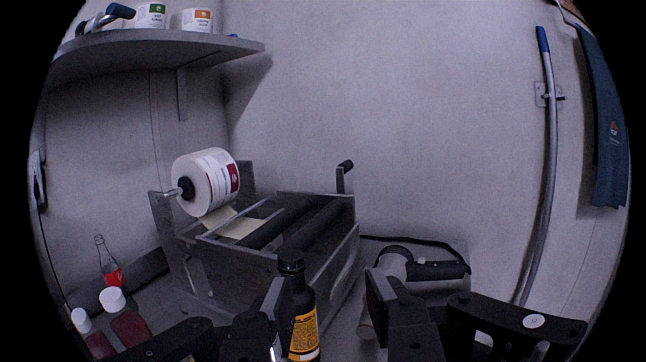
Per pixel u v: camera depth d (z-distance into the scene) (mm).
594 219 451
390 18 569
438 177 637
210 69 748
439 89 578
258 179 851
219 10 727
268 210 870
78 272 352
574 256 504
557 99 438
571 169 473
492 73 513
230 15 730
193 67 683
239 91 792
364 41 612
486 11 466
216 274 395
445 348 70
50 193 290
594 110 353
